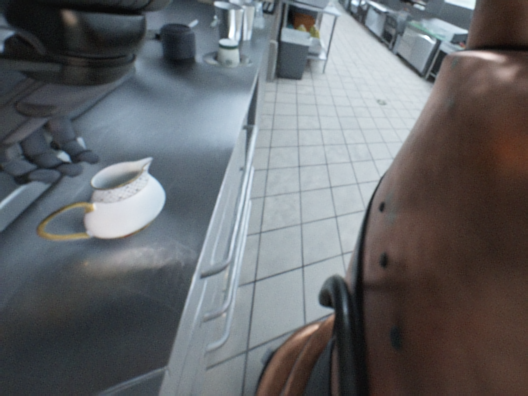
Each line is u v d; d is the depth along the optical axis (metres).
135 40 0.190
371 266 0.129
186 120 0.502
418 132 0.145
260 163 1.428
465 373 0.064
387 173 0.178
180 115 0.509
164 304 0.256
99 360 0.213
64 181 0.329
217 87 0.644
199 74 0.672
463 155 0.091
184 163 0.412
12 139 0.172
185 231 0.322
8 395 0.186
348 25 6.693
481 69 0.118
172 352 0.230
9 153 0.187
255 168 1.385
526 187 0.066
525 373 0.053
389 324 0.098
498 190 0.072
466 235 0.076
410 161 0.132
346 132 2.005
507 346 0.057
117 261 0.274
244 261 0.965
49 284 0.242
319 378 0.379
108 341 0.223
